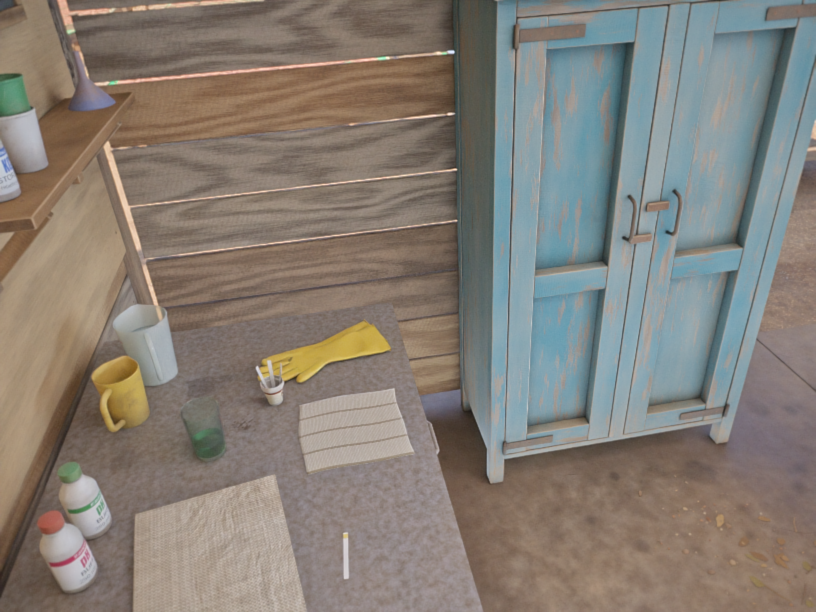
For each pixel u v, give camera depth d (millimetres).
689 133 1641
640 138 1625
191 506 1082
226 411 1326
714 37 1569
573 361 2018
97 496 1046
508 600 1805
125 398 1254
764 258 1888
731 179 1782
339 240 2111
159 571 976
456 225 2158
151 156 1870
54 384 1336
